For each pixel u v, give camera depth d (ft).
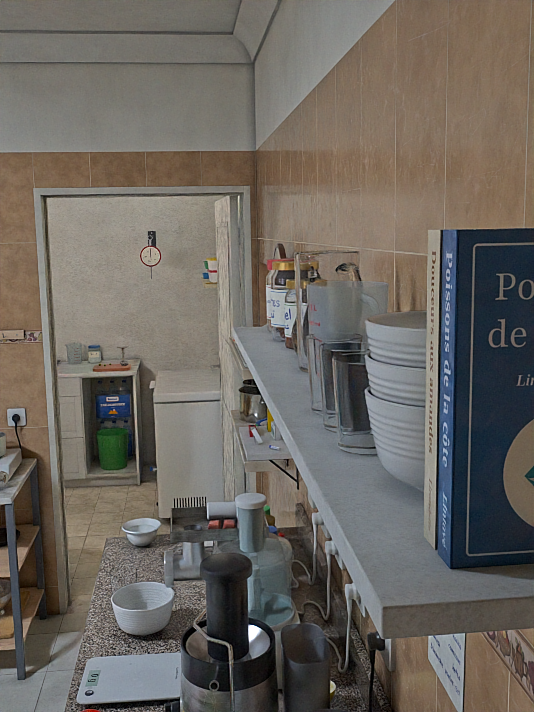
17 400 11.996
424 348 2.003
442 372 1.723
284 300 5.143
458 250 1.613
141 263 19.784
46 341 11.907
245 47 11.416
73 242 19.524
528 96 2.595
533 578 1.669
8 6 9.736
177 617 6.371
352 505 2.127
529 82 2.584
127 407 19.670
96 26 10.756
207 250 19.914
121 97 11.485
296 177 7.800
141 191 11.720
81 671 5.612
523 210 2.662
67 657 11.311
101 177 11.627
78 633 11.983
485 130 2.967
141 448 19.990
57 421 12.375
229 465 14.419
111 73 11.419
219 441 16.240
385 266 4.498
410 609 1.562
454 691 3.530
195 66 11.531
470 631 1.584
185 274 19.946
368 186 4.837
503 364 1.660
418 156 3.807
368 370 2.190
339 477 2.368
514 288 1.637
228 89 11.631
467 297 1.629
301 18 7.158
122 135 11.568
